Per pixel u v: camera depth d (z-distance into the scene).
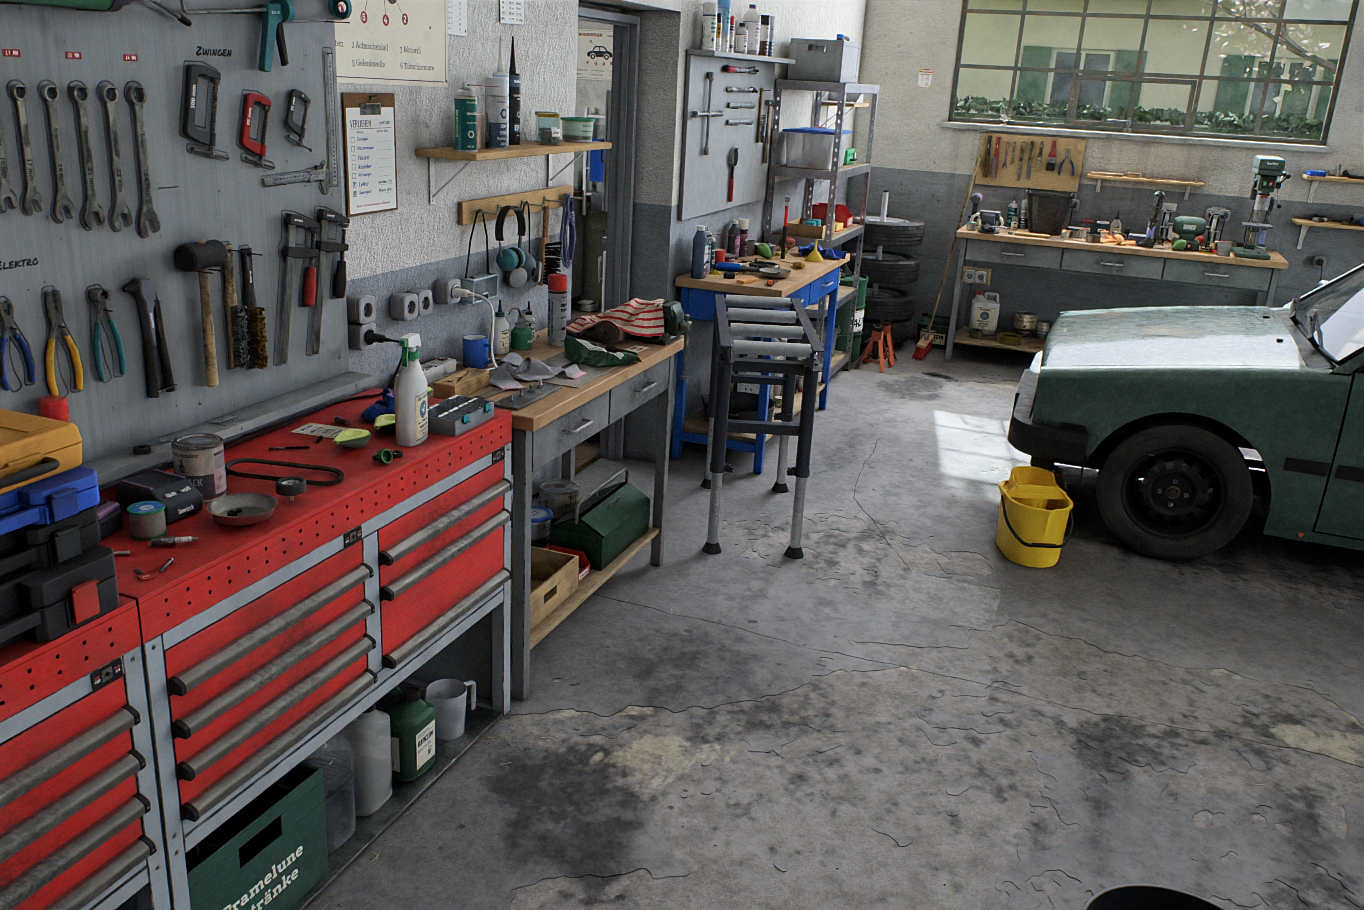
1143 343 4.783
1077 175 7.646
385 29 2.940
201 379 2.495
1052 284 7.925
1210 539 4.508
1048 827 2.899
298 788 2.418
